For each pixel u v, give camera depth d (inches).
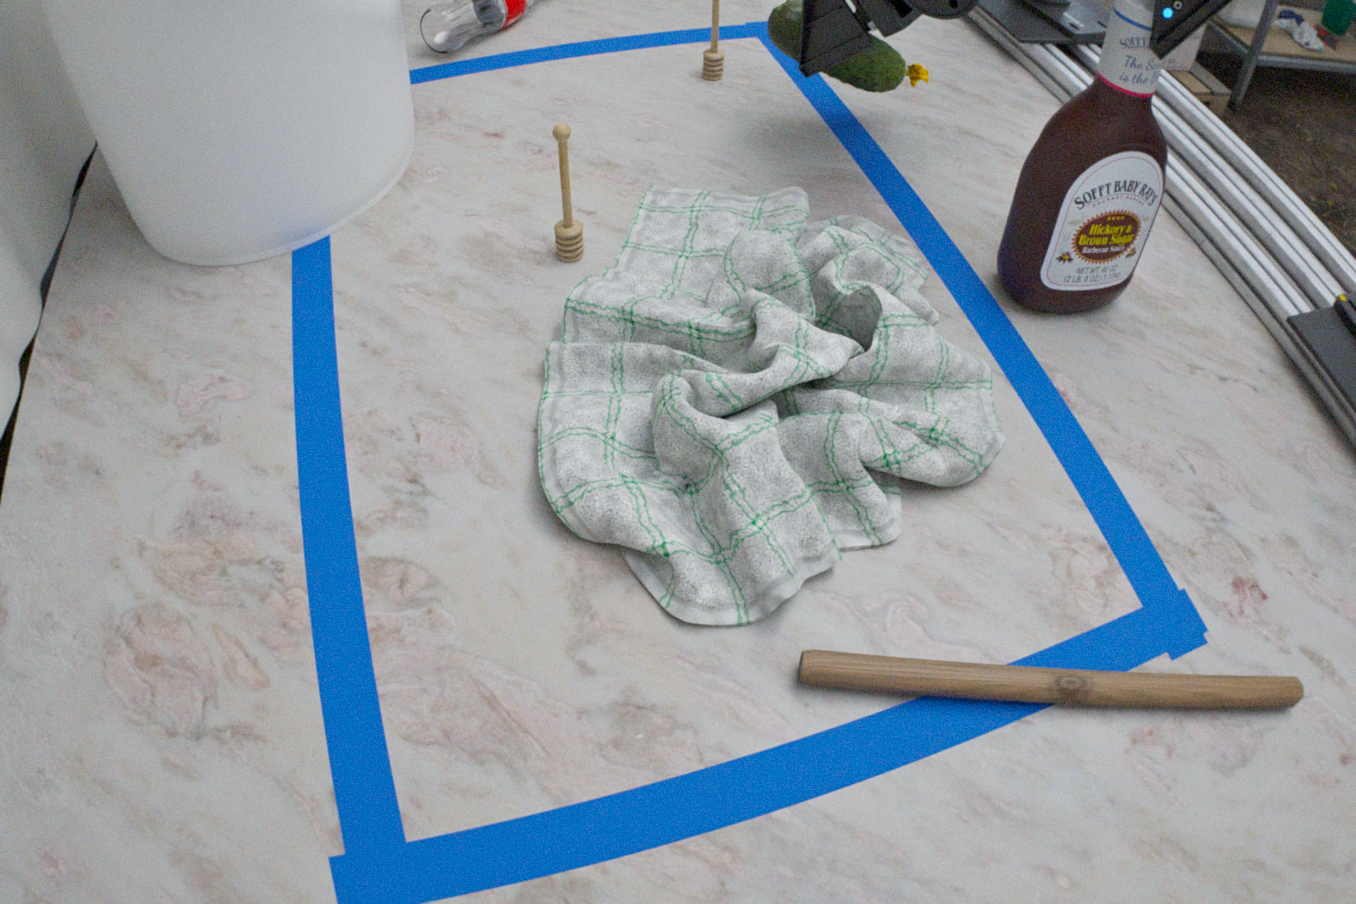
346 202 25.43
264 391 22.00
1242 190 27.21
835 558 18.72
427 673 17.54
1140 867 14.89
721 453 18.42
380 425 21.37
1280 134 95.18
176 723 16.46
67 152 27.63
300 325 23.44
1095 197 20.84
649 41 33.16
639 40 33.21
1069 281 22.92
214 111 20.62
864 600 18.74
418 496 20.15
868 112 30.33
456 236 25.67
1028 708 17.15
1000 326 23.84
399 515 19.82
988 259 25.58
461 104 30.24
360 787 15.97
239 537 19.32
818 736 16.88
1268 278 24.14
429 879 14.95
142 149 21.25
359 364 22.58
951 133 29.78
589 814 15.88
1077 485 20.60
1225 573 19.03
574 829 15.69
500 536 19.56
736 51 32.81
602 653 17.94
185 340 23.13
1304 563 19.14
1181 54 89.56
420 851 15.27
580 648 18.00
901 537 19.70
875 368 20.77
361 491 20.19
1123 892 14.60
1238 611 18.38
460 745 16.64
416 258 25.08
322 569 18.90
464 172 27.64
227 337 23.19
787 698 17.39
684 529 19.32
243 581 18.63
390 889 14.77
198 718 16.58
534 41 33.20
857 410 20.17
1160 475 20.82
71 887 13.95
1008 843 15.42
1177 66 90.99
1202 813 15.47
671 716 17.14
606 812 15.91
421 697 17.21
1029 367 22.93
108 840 14.71
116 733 16.17
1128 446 21.37
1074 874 14.93
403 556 19.18
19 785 15.12
